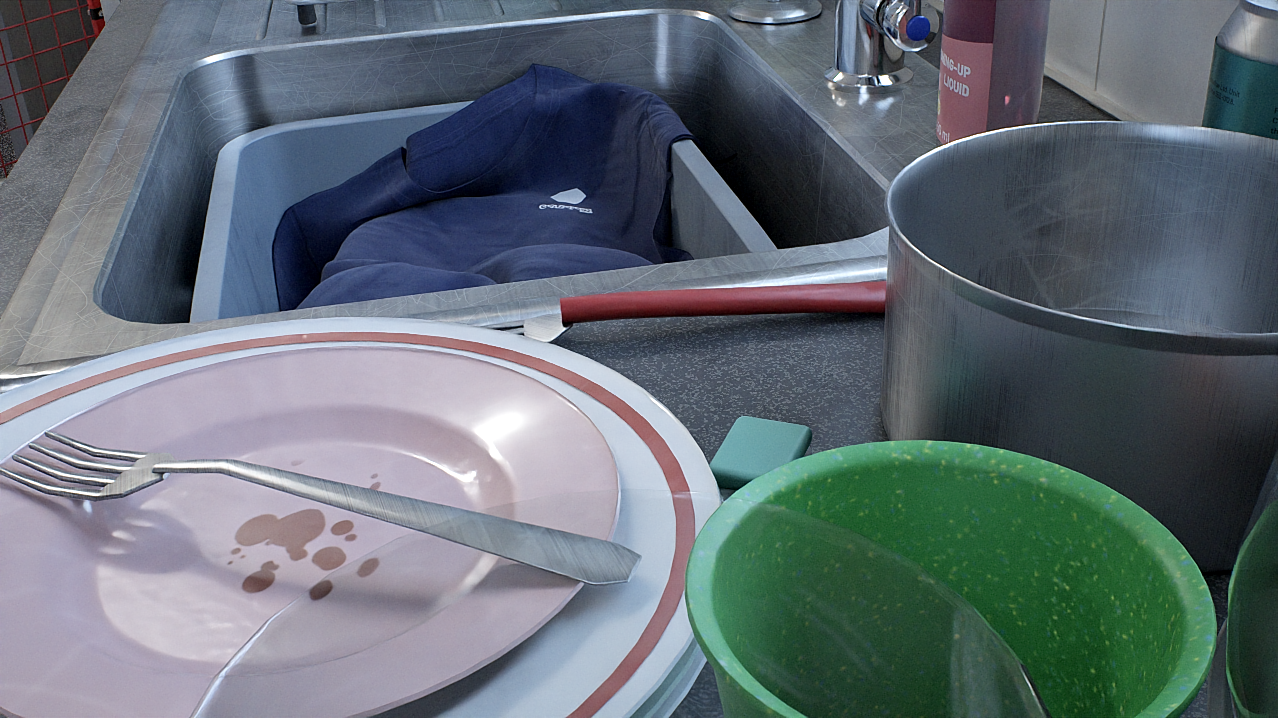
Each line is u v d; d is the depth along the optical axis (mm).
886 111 740
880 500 251
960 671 262
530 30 957
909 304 401
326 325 470
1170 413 349
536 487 378
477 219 913
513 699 303
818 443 447
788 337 515
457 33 948
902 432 423
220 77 920
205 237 748
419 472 403
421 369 438
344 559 363
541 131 945
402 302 552
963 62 597
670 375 493
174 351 457
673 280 559
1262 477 356
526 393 420
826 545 251
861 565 256
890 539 254
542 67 964
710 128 971
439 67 955
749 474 403
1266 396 344
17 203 685
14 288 590
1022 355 363
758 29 905
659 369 497
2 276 603
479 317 534
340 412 426
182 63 901
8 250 630
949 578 256
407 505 351
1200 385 344
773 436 420
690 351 508
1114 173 485
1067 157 483
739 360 500
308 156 925
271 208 918
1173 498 361
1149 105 694
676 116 888
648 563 345
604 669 307
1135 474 361
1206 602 206
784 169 804
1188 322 500
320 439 421
